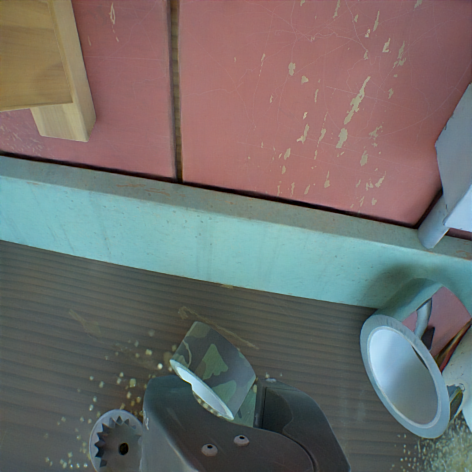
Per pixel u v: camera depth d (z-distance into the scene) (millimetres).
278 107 228
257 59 204
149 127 251
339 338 356
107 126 254
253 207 285
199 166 277
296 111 228
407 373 335
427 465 313
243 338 347
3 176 272
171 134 256
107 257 352
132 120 248
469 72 188
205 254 325
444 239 294
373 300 358
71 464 283
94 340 329
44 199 288
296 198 292
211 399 312
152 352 331
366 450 315
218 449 137
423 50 184
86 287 348
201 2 181
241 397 282
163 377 212
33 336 322
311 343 351
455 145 202
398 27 177
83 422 298
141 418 307
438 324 263
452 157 205
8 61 139
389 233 290
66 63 191
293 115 231
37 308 333
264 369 337
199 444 139
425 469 311
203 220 287
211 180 287
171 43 212
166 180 293
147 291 354
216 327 348
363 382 341
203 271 349
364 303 365
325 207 296
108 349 327
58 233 328
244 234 295
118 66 215
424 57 187
